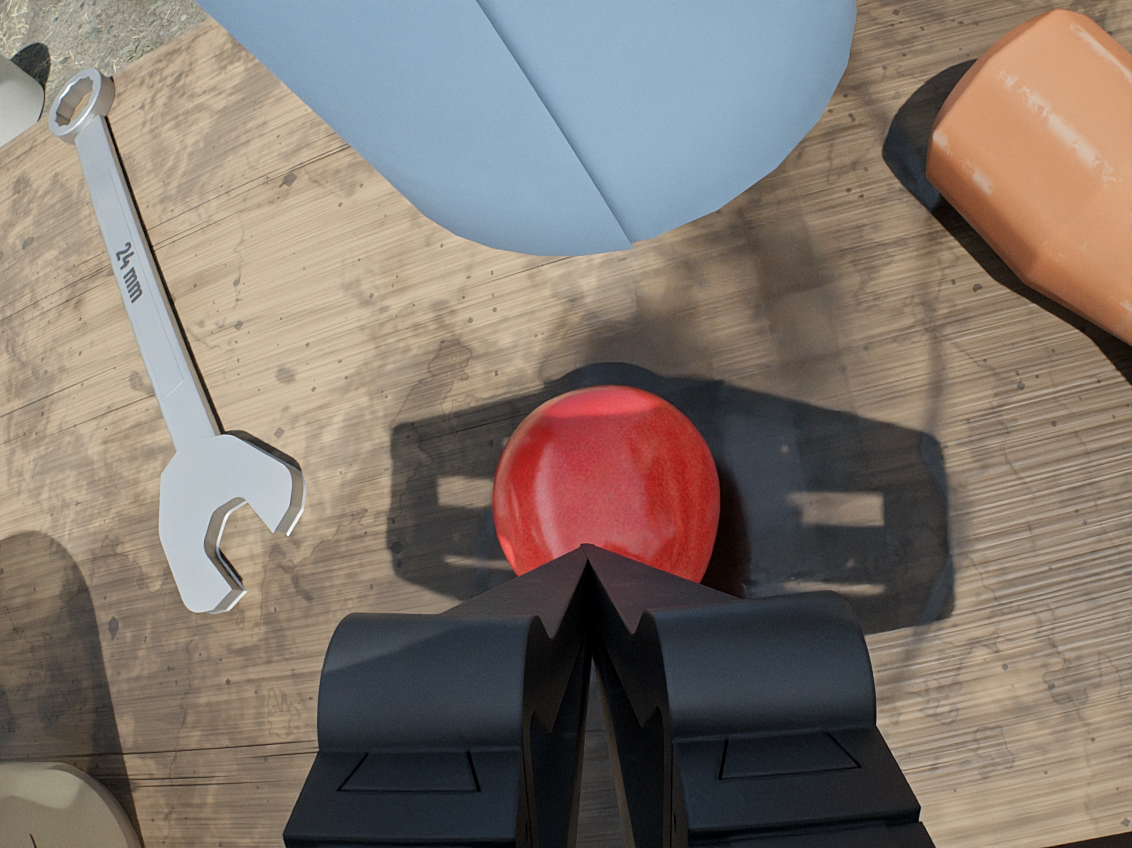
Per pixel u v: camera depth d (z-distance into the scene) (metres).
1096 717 0.176
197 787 0.255
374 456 0.258
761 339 0.225
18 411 0.328
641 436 0.180
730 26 0.175
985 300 0.207
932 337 0.210
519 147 0.193
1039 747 0.179
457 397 0.253
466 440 0.249
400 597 0.245
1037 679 0.183
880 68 0.231
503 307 0.255
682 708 0.075
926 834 0.061
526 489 0.182
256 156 0.308
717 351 0.229
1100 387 0.192
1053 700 0.181
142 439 0.296
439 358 0.258
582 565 0.133
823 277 0.223
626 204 0.223
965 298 0.209
